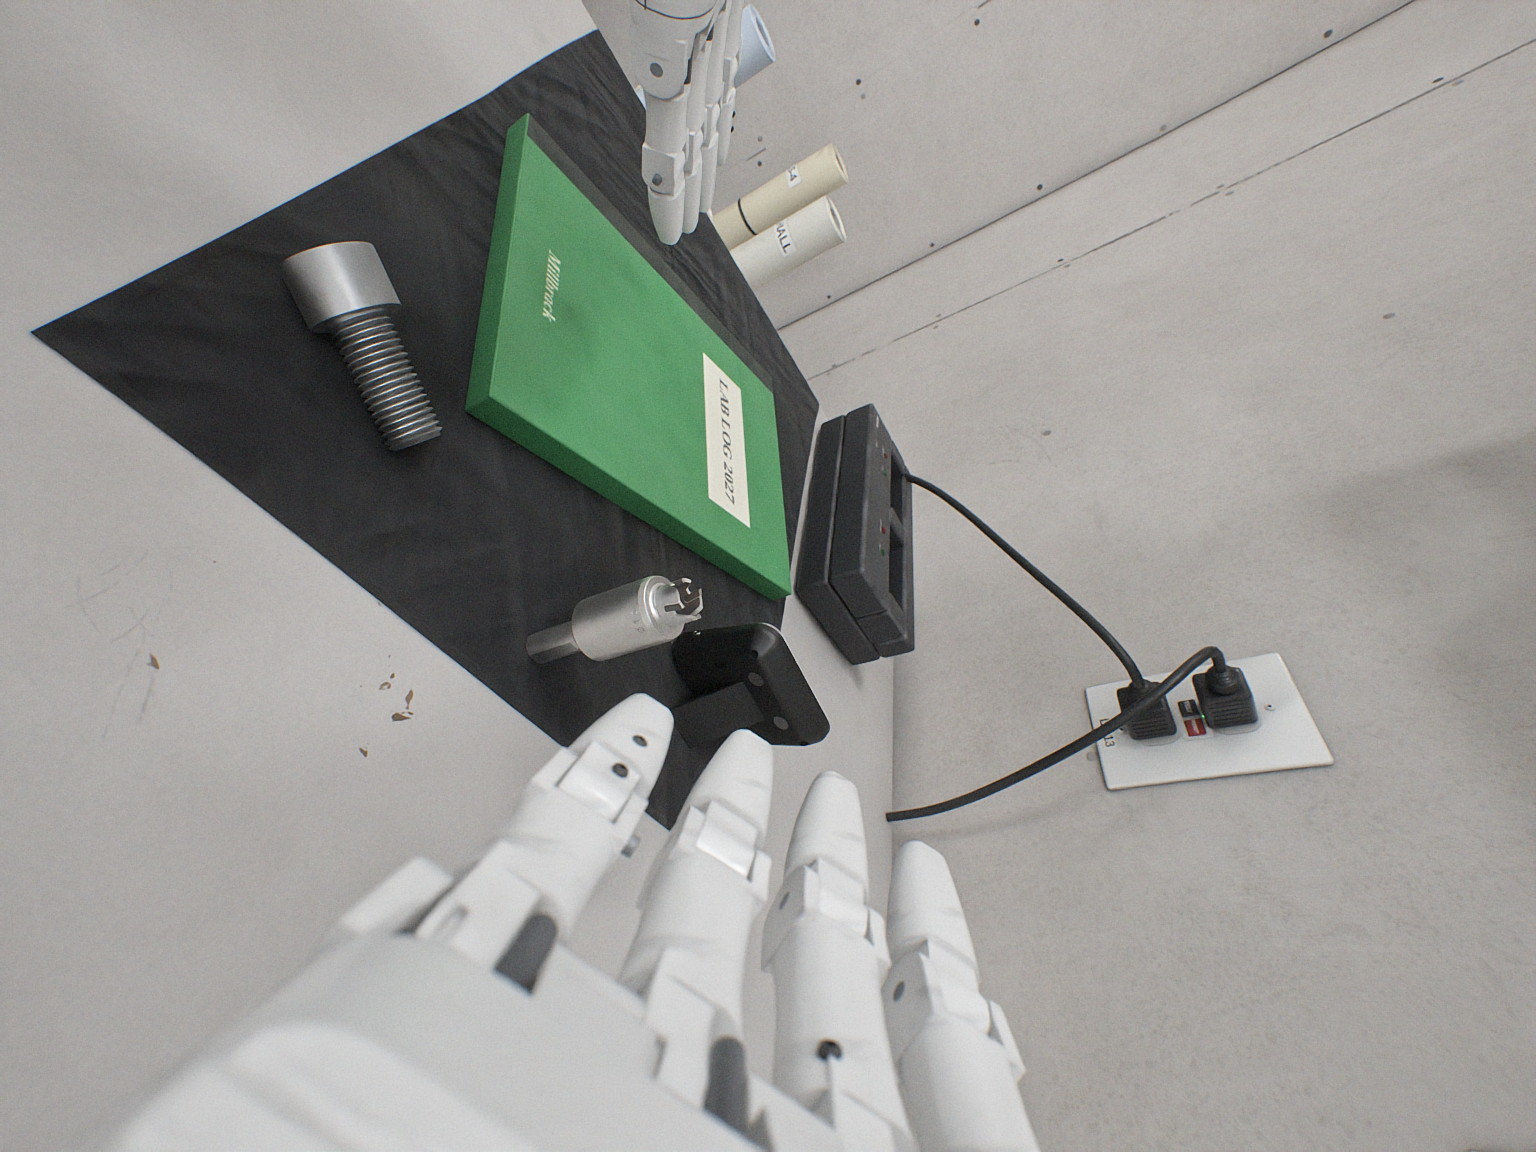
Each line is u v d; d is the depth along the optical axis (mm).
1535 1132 324
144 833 169
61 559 171
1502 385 563
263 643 202
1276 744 465
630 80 1223
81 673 168
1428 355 616
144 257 206
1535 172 697
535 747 275
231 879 180
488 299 316
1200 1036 394
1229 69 1098
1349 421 610
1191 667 441
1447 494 526
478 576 274
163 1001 164
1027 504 748
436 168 321
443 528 267
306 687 209
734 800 112
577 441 324
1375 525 537
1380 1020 366
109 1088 154
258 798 190
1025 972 457
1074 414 807
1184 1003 406
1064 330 933
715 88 250
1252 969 401
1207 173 1011
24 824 154
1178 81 1115
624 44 1188
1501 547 484
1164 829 471
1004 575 698
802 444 624
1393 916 388
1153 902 446
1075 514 702
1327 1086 360
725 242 1114
